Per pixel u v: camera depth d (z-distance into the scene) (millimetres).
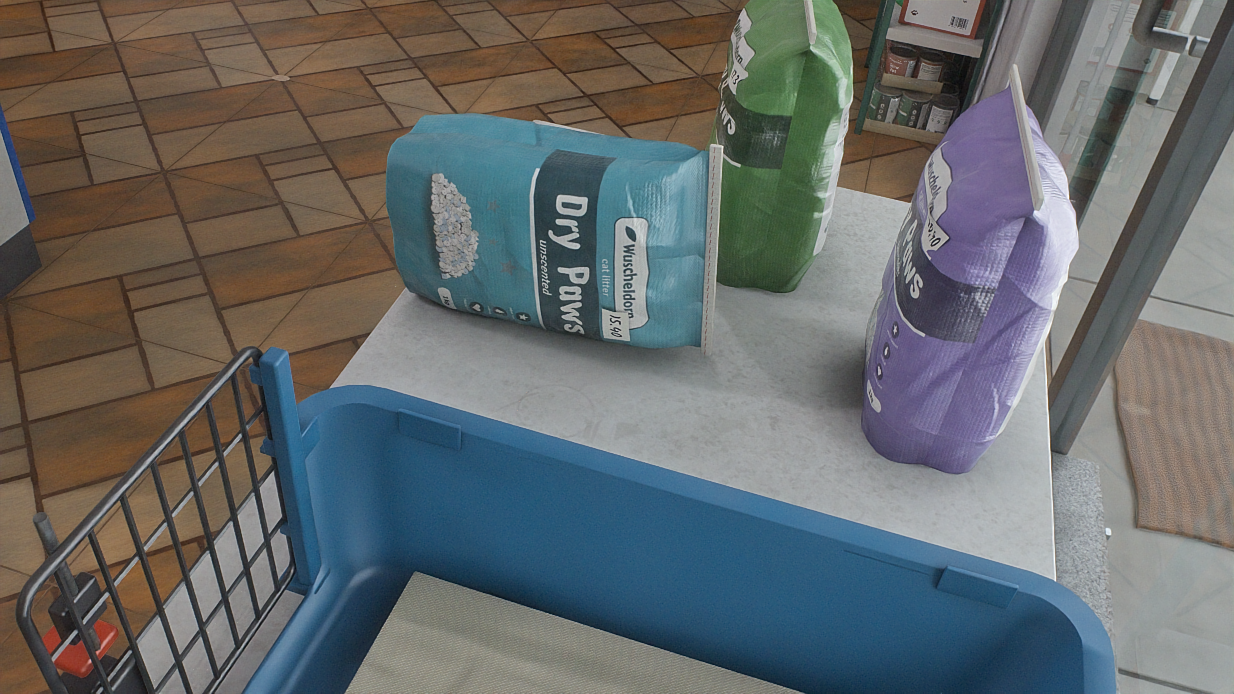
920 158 2675
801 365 916
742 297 984
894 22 2577
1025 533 788
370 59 2829
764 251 962
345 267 2112
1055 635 571
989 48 2232
